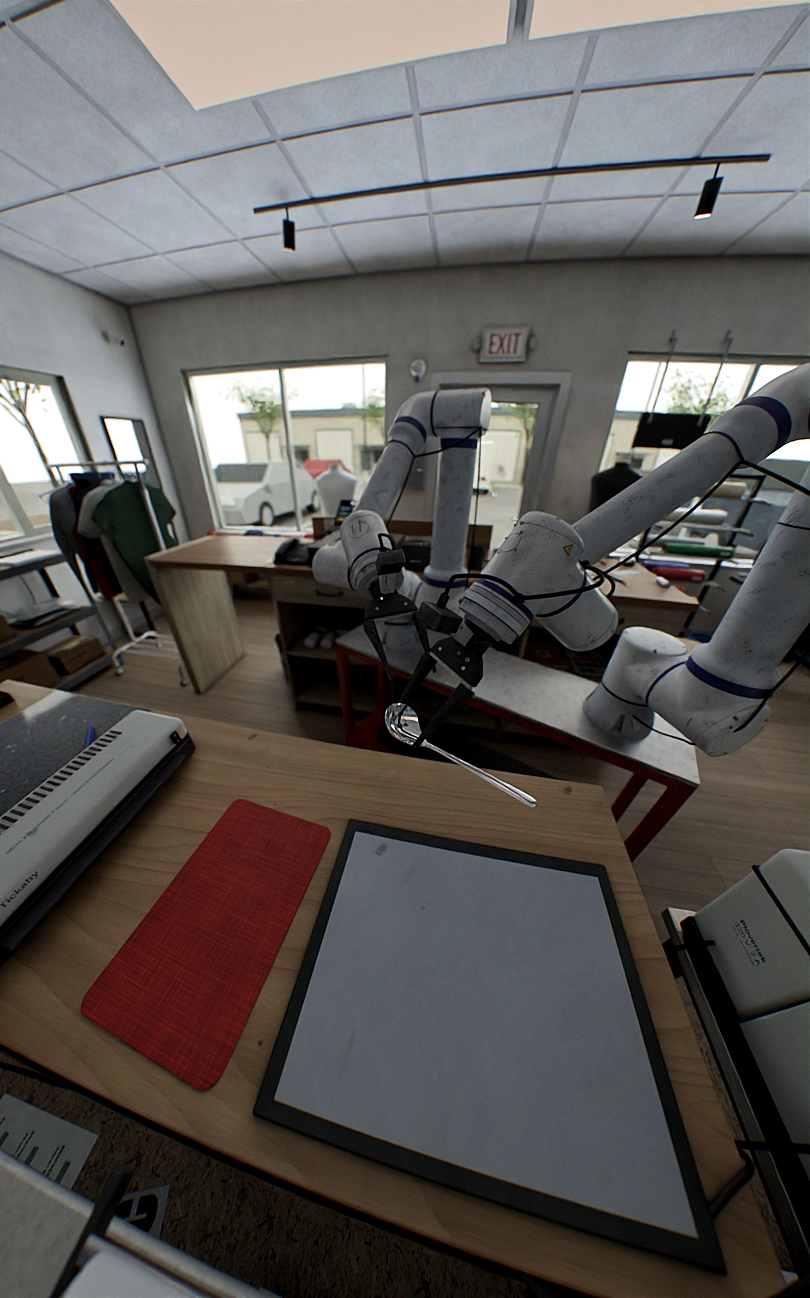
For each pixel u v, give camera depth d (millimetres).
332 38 870
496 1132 302
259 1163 288
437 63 953
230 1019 376
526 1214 265
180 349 2693
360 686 2215
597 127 1133
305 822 606
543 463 2643
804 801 1545
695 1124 304
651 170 1297
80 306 2264
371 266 2124
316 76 970
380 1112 313
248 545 1994
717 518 2416
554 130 1156
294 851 559
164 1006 383
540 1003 386
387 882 512
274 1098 320
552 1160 286
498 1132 301
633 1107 312
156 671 2516
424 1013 380
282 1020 378
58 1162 597
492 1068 340
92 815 515
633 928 458
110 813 560
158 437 3083
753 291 1858
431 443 2705
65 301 2170
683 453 532
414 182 1429
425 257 2014
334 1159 292
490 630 440
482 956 429
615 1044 353
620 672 867
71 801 514
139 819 600
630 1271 240
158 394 2923
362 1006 385
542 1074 335
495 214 1616
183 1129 304
